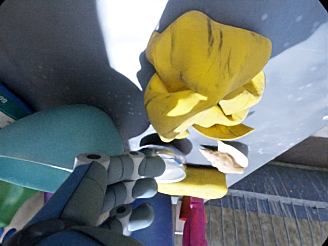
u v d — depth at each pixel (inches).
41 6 5.39
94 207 2.54
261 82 6.46
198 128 8.33
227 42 4.41
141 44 6.04
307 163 68.84
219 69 4.51
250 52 4.59
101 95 8.58
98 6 5.18
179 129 7.56
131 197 6.00
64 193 2.64
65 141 5.73
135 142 12.45
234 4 4.73
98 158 4.37
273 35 5.28
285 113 8.08
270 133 9.56
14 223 16.58
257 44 4.61
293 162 69.54
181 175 11.80
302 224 54.88
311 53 5.61
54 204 2.31
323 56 5.64
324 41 5.24
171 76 5.36
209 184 13.32
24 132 5.50
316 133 52.08
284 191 62.57
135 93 8.18
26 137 5.34
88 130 6.73
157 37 5.03
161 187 14.37
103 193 3.28
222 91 4.84
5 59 7.37
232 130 8.76
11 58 7.29
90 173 3.31
